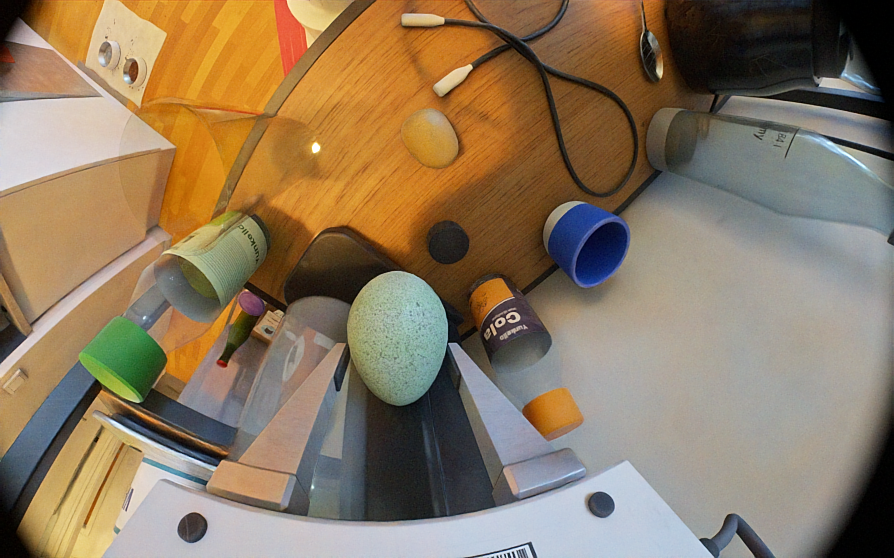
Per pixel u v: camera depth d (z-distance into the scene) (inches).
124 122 15.25
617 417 6.07
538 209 9.17
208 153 28.74
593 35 4.95
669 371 5.47
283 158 6.66
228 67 21.62
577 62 5.66
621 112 6.77
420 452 4.61
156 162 21.77
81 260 13.56
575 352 8.87
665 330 6.28
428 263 10.01
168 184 29.05
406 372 4.07
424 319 4.31
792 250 2.80
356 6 4.22
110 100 14.26
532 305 12.13
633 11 4.04
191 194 31.77
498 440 2.57
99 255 17.16
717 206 5.98
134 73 14.44
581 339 8.99
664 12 3.71
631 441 5.21
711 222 6.08
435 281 10.61
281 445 2.14
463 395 3.98
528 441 2.50
